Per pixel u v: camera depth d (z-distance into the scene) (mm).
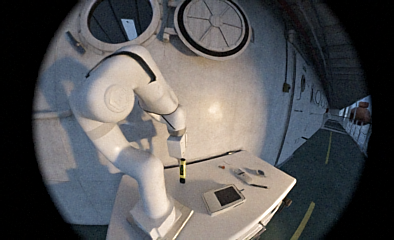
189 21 415
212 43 462
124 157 223
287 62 1006
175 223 273
